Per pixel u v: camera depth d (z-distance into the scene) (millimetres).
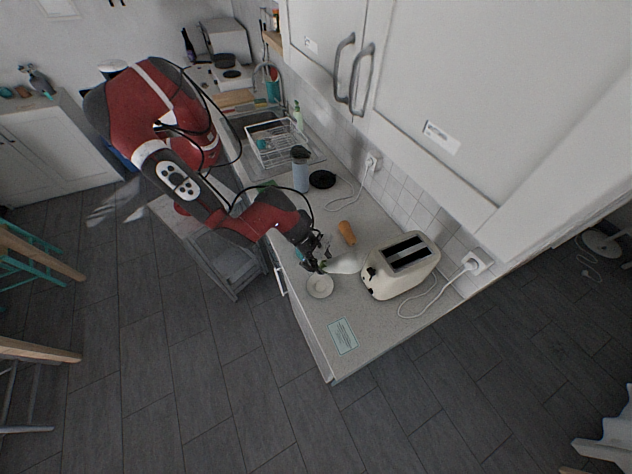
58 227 2173
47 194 2336
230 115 1698
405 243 884
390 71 461
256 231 617
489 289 1948
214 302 1810
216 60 2042
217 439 1346
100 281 1879
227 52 2090
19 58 1870
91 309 1749
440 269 999
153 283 1884
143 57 2195
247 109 1746
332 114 1316
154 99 539
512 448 1365
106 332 1660
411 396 1497
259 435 1362
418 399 1489
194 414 1409
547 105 275
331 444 1350
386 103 502
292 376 1540
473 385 1543
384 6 410
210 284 1895
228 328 1702
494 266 763
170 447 1320
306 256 749
